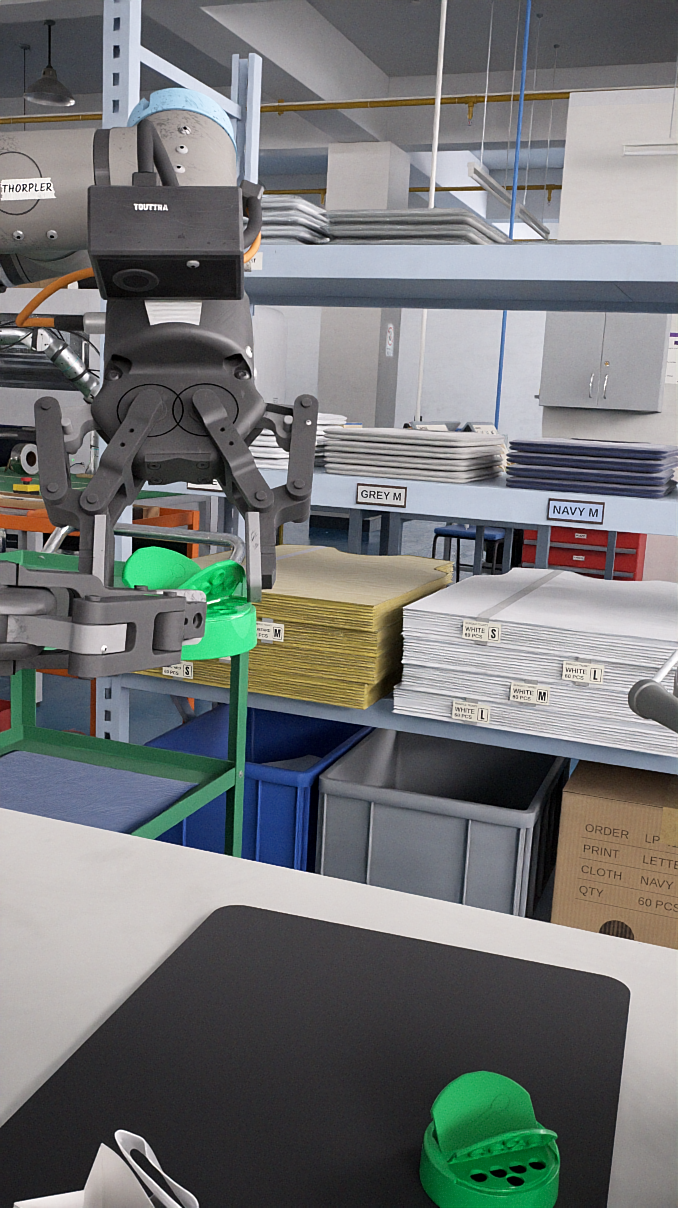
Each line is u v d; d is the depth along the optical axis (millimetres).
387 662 2157
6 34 9334
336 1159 543
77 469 7728
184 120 597
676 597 2351
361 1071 615
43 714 4107
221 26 7098
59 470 512
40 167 584
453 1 8041
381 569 2535
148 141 498
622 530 1971
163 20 7042
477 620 2002
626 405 6494
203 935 761
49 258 652
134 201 473
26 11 6997
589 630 1940
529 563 6647
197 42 7444
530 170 13393
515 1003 695
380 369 10347
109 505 528
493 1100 542
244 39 7353
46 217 594
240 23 7277
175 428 529
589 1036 662
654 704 407
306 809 2327
